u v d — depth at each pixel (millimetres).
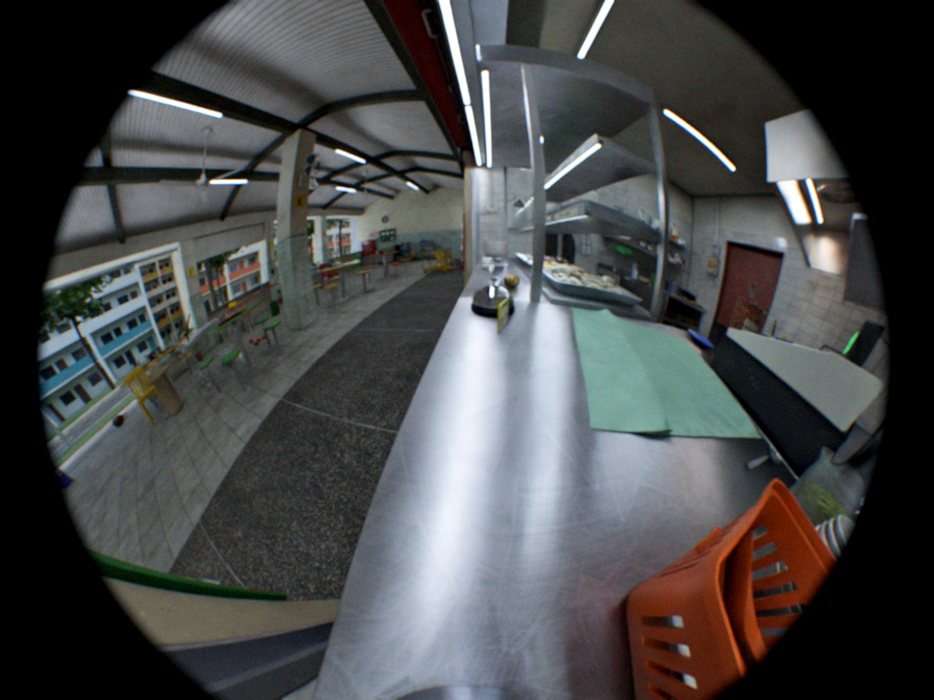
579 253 2032
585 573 53
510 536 90
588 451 141
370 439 1123
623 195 1443
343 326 2613
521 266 971
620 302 501
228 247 2105
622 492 99
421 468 137
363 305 3395
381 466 970
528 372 240
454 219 8582
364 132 1942
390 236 9194
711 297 1221
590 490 109
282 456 854
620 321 408
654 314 432
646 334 353
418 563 72
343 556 463
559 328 352
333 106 762
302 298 2491
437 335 2308
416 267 7254
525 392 211
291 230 1830
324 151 2097
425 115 1507
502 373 239
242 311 1284
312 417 1204
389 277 5704
